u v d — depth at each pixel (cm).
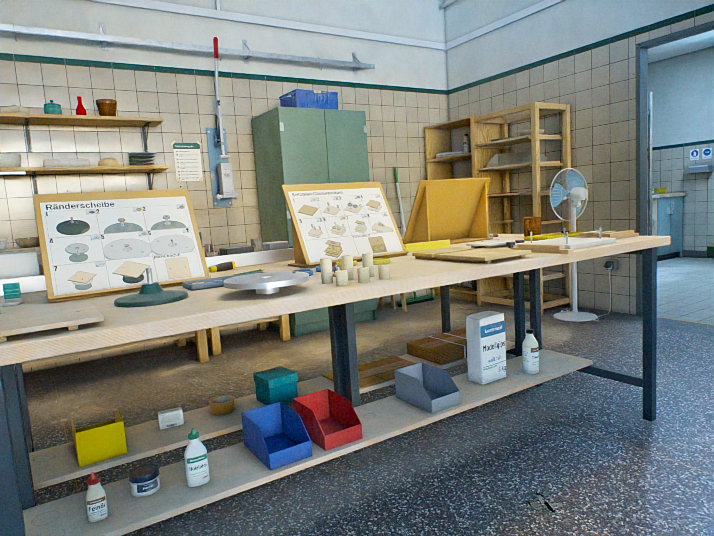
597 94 416.9
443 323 331.1
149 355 390.2
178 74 407.2
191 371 342.5
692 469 184.7
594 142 423.9
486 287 501.1
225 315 114.7
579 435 216.1
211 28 418.6
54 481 167.8
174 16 402.9
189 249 166.7
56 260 147.2
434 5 539.8
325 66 476.2
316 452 173.6
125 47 385.7
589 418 231.7
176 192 173.1
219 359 366.7
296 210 192.2
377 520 167.1
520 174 489.6
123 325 104.7
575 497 172.4
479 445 213.2
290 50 456.6
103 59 378.4
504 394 216.6
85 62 372.1
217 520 173.0
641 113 391.7
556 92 447.5
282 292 133.7
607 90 409.6
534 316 270.2
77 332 100.9
